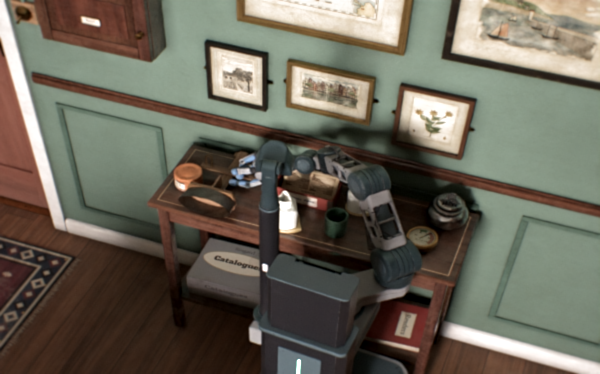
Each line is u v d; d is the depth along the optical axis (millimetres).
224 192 2833
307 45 2668
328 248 2791
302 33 2614
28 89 3240
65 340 3445
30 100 3281
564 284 3069
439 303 2831
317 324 2310
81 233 3835
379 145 2875
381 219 2548
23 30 3038
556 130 2591
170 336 3470
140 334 3474
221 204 2804
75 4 2727
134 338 3459
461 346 3468
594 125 2532
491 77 2529
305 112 2877
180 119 3105
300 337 2381
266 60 2745
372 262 2610
